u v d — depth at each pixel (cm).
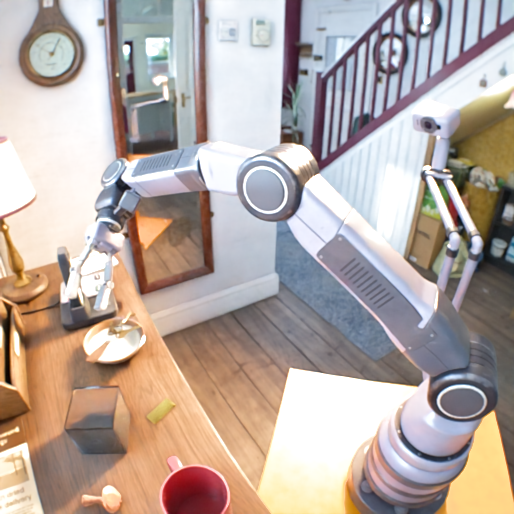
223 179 41.7
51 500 37.3
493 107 199.4
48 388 54.8
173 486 36.5
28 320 70.2
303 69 410.3
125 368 61.2
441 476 43.0
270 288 210.3
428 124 65.3
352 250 37.7
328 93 389.3
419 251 245.1
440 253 238.9
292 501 56.4
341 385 81.6
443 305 38.3
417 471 43.9
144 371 60.9
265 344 177.5
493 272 241.3
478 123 231.3
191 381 154.4
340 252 38.5
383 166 245.4
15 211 64.1
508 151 236.3
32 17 87.1
